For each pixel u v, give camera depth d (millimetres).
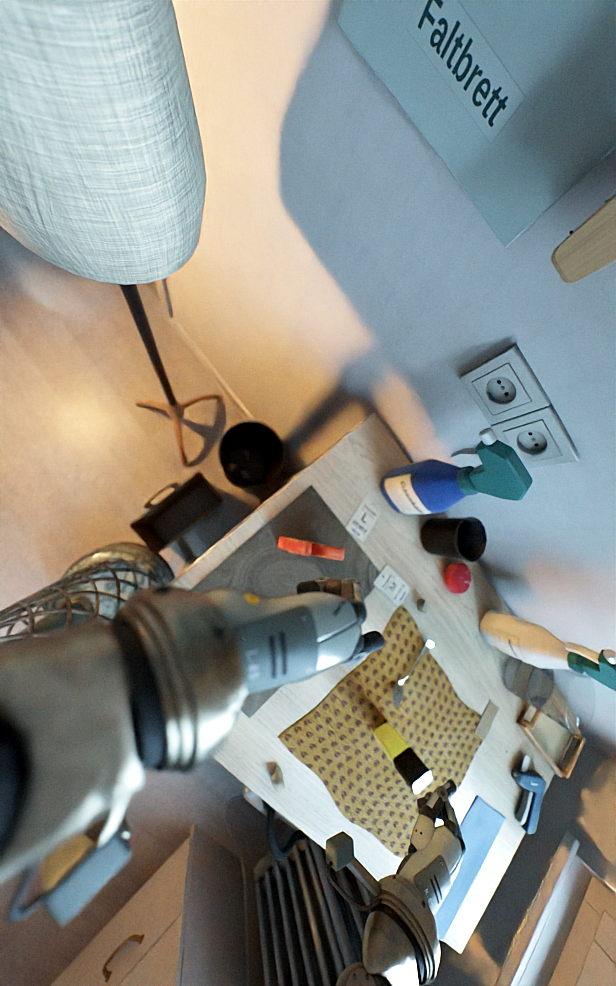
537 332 271
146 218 218
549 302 246
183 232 254
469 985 532
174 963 609
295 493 482
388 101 230
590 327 234
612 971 484
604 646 463
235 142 376
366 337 462
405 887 215
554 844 633
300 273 470
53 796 58
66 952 793
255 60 280
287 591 457
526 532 456
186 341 1179
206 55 314
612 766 677
